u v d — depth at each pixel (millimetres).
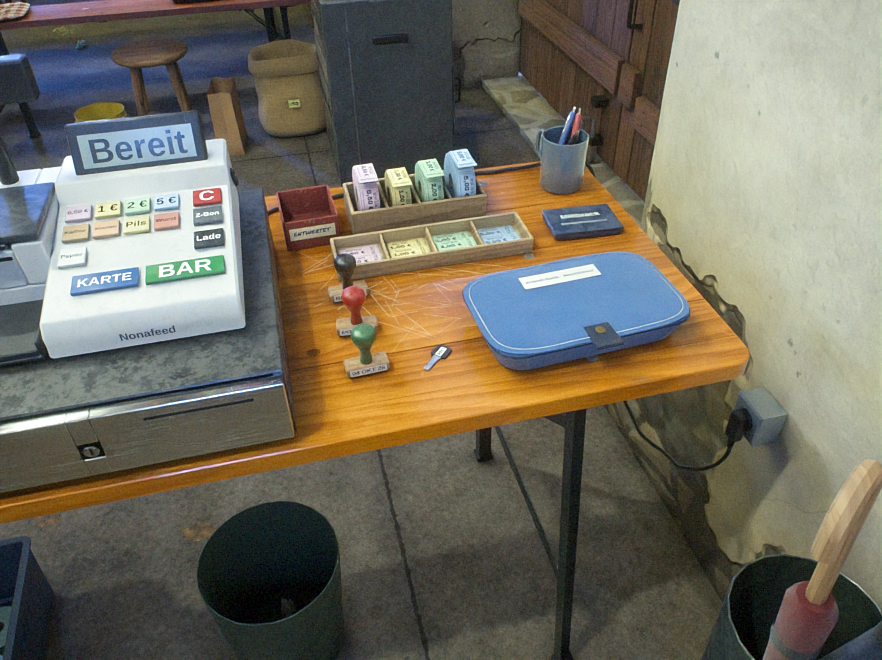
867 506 678
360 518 1641
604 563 1540
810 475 1122
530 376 878
